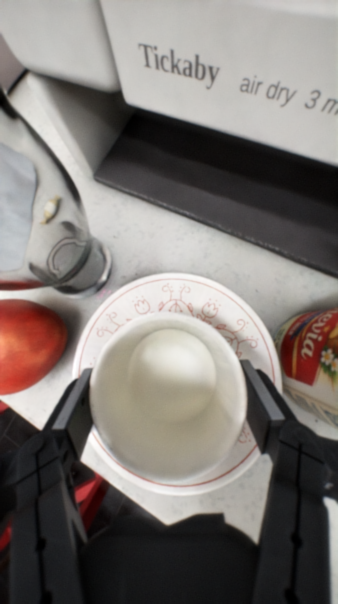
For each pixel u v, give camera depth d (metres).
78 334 0.180
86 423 0.092
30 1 0.087
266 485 0.141
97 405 0.098
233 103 0.087
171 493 0.126
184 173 0.190
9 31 0.104
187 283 0.157
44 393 0.172
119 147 0.206
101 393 0.103
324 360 0.096
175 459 0.096
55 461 0.065
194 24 0.070
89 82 0.110
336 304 0.160
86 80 0.110
